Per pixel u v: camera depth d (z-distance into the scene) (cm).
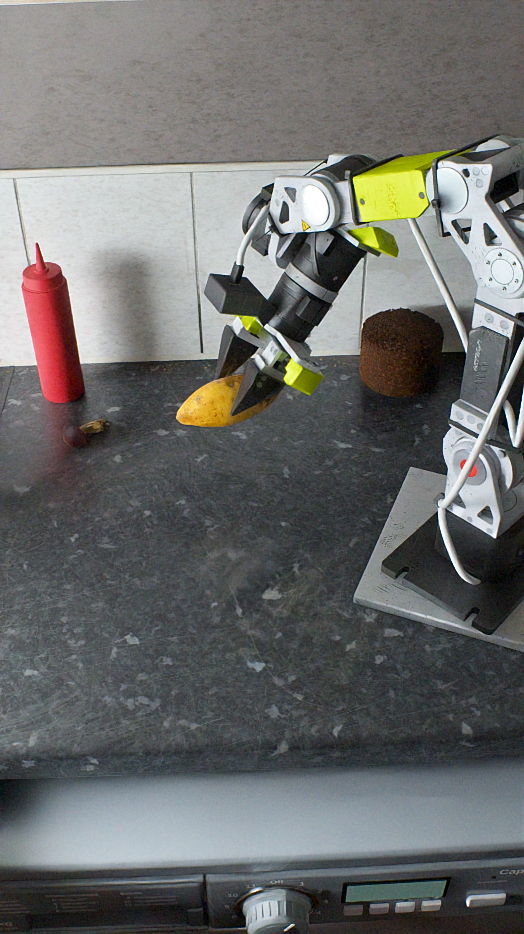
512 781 82.5
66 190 107.2
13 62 98.2
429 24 97.6
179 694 82.3
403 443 109.0
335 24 97.3
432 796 81.5
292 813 80.4
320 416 113.1
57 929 84.1
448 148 106.7
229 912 83.0
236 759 79.3
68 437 106.4
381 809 80.6
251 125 104.0
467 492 85.4
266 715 80.6
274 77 100.6
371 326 113.8
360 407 114.4
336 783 82.6
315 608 89.8
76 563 94.6
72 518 99.7
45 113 102.0
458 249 114.4
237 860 77.4
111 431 111.2
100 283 115.3
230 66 99.7
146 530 98.2
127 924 84.3
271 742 78.6
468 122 104.8
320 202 81.4
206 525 98.7
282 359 89.1
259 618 88.9
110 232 110.9
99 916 84.9
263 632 87.6
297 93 101.9
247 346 96.2
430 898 83.0
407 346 110.3
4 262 112.8
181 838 78.7
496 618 85.8
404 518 97.5
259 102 102.4
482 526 86.1
